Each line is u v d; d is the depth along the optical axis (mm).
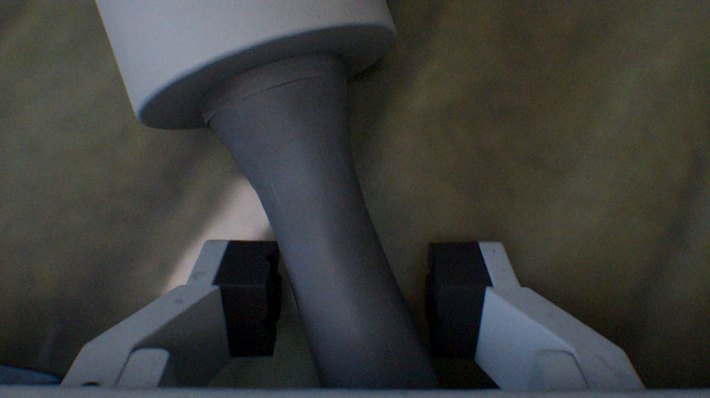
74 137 131
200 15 81
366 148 132
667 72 136
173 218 129
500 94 135
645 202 132
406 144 133
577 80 135
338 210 97
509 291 96
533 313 90
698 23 138
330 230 96
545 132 134
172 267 128
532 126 134
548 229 131
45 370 125
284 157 95
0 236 128
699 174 133
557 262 130
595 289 130
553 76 135
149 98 89
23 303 126
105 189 130
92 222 129
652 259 131
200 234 129
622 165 133
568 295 129
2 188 129
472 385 126
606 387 76
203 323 96
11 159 130
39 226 129
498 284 98
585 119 134
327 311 96
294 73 93
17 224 129
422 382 96
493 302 96
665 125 135
